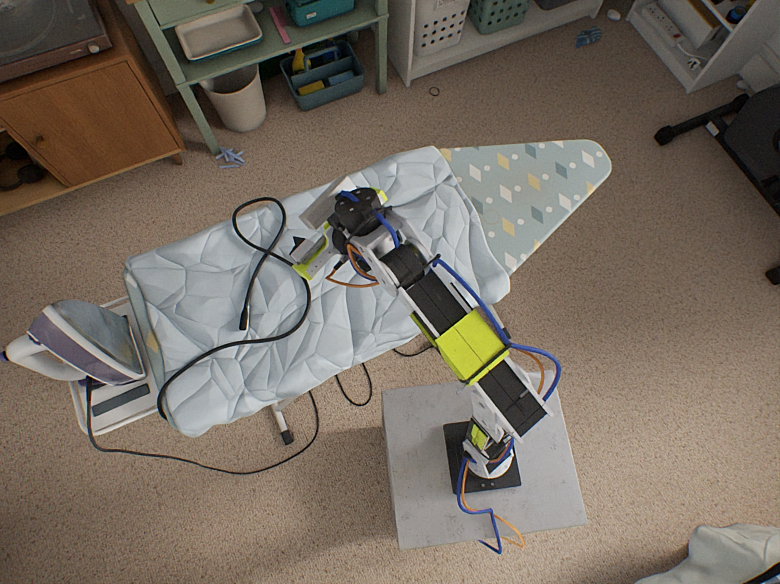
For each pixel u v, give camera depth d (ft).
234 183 7.029
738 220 6.980
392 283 2.161
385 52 6.889
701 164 7.286
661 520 5.644
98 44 5.070
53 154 5.848
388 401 3.643
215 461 5.768
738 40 6.887
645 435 5.959
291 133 7.335
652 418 6.029
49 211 6.824
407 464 3.497
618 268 6.695
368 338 3.313
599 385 6.153
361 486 5.706
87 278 6.503
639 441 5.934
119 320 3.150
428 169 3.785
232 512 5.588
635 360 6.269
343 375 6.135
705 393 6.144
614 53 7.973
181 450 5.802
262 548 5.471
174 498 5.626
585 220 6.934
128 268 3.448
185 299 3.396
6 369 6.082
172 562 5.408
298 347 3.294
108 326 2.945
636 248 6.802
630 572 5.459
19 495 5.606
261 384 3.194
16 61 4.883
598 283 6.616
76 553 5.420
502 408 2.133
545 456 3.533
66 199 6.892
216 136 7.292
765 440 5.966
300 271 2.530
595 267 6.694
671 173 7.223
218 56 6.010
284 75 7.471
